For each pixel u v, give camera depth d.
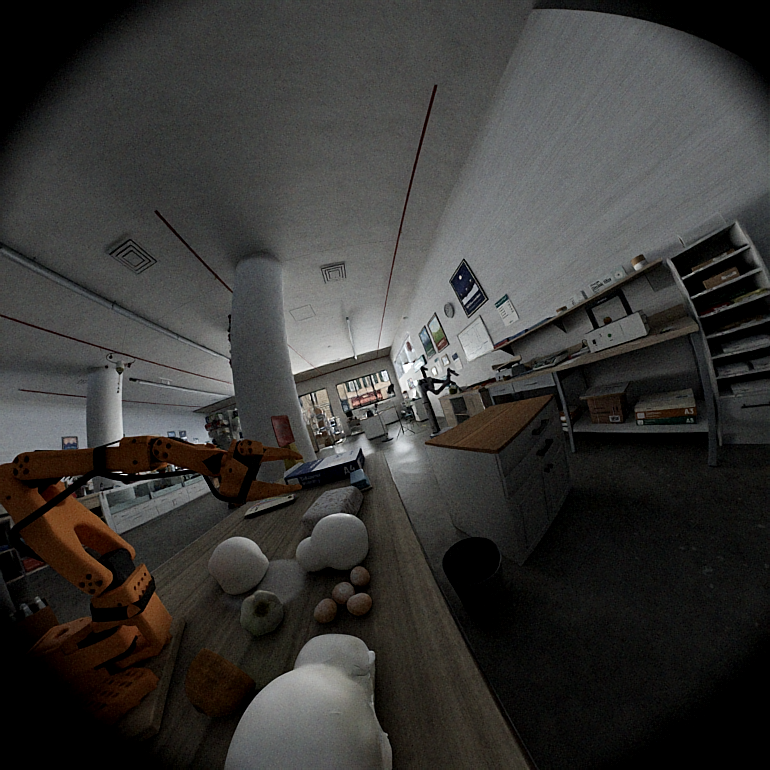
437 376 5.385
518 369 2.046
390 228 2.690
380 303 5.327
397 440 5.068
